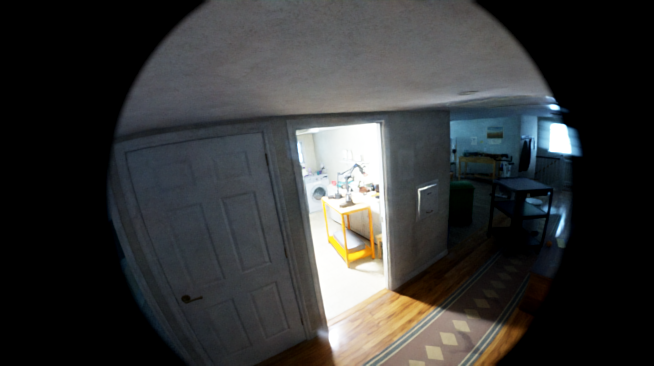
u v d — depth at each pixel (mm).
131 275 2239
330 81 722
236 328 1537
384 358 1661
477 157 6390
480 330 1742
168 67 372
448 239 3471
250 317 1588
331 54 475
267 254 1594
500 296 2085
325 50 448
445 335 1780
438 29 372
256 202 1483
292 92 817
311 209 5500
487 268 2589
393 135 2078
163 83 451
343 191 3941
